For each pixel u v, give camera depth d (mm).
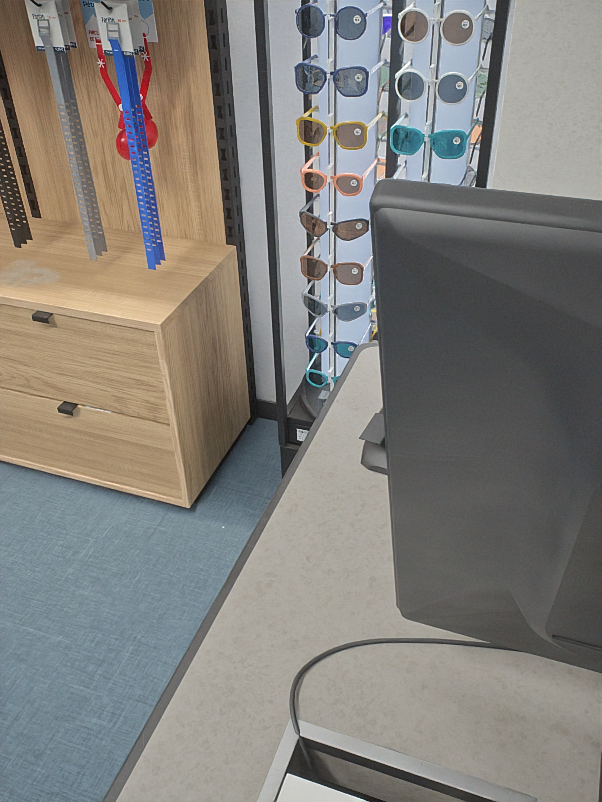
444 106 1350
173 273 1854
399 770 475
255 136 1832
